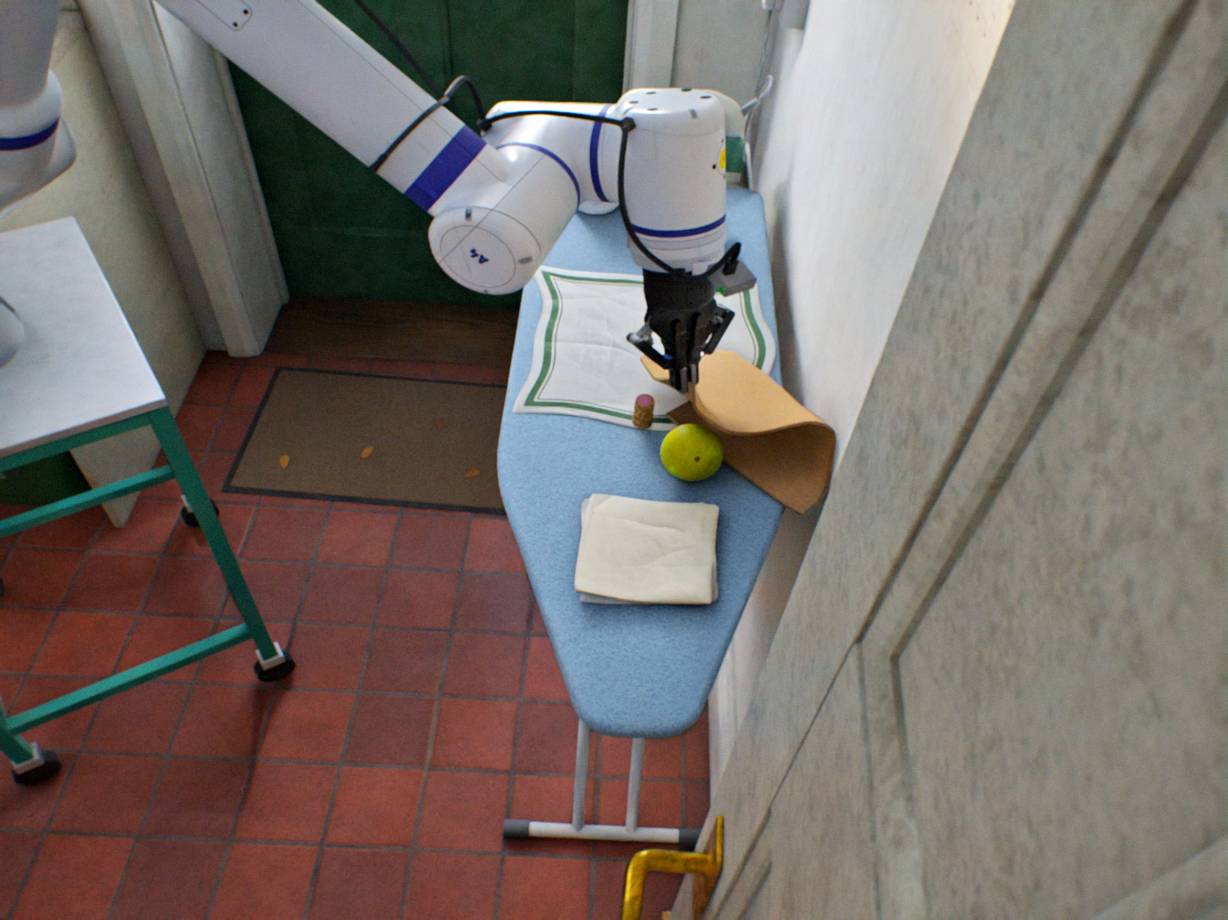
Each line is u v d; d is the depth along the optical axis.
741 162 1.576
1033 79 0.268
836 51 1.276
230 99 2.160
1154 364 0.214
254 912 1.626
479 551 2.134
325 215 2.453
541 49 2.099
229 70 2.136
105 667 1.901
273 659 1.836
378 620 2.005
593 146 0.957
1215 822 0.175
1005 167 0.282
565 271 1.406
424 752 1.825
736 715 1.709
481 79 2.156
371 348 2.529
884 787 0.350
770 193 1.742
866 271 1.048
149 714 1.843
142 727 1.825
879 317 0.985
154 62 1.875
